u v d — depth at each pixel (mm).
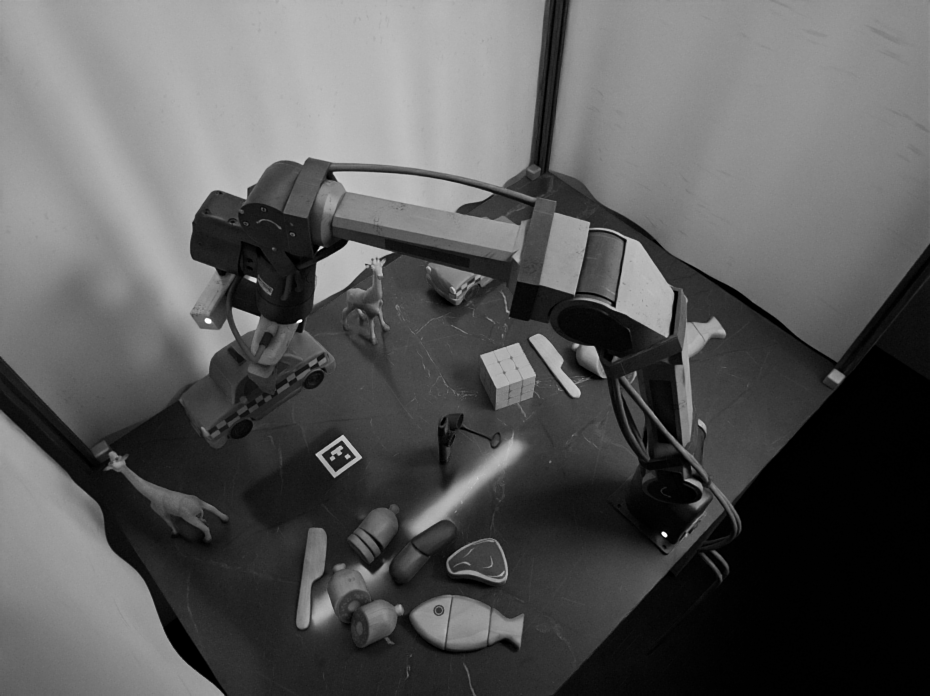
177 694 556
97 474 891
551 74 1056
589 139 1131
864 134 777
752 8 786
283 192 565
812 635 1564
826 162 830
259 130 787
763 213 941
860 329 921
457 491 873
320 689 742
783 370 975
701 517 821
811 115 811
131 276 787
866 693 1493
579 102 1094
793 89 805
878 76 731
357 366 986
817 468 1804
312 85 800
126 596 703
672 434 678
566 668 752
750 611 1596
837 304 924
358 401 952
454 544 834
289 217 557
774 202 919
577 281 537
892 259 829
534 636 771
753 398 949
